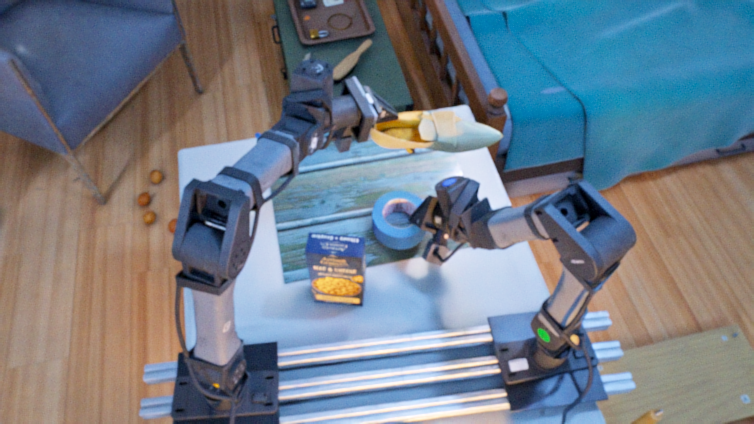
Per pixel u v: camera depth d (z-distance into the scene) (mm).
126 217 2162
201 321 857
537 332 1019
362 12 2324
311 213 1309
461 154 1426
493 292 1214
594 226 791
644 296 2040
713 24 2093
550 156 1990
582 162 2085
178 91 2543
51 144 1905
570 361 1085
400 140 1107
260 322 1160
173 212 2181
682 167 2384
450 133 1108
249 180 792
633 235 790
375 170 1386
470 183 1044
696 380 1826
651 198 2288
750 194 2314
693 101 1918
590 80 1896
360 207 1323
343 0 2384
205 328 864
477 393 1062
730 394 1804
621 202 2272
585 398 1057
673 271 2102
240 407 1019
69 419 1745
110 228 2133
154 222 2153
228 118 2461
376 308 1185
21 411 1754
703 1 2145
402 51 2739
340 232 1283
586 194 832
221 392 968
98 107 1977
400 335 1121
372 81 2124
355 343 1109
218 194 757
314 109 945
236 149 1414
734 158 2420
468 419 1064
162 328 1918
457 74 1908
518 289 1220
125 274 2027
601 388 1068
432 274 1234
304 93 944
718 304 2031
